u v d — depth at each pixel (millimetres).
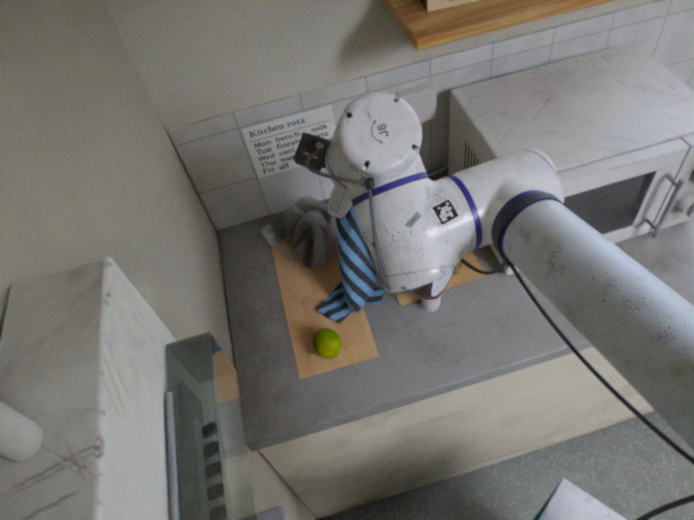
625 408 1583
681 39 1262
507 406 1280
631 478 1675
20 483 294
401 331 1104
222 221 1343
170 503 369
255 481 1003
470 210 605
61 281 387
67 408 320
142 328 421
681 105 1025
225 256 1304
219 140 1156
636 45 1170
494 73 1204
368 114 587
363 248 1053
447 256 609
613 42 1219
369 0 1010
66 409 320
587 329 475
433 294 1001
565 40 1182
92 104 699
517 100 1103
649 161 958
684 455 410
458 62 1157
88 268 392
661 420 1774
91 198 608
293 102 1130
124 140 798
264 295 1213
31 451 301
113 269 396
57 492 287
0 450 285
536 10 870
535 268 536
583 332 485
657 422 1772
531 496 1687
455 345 1066
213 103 1094
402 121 592
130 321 400
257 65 1055
